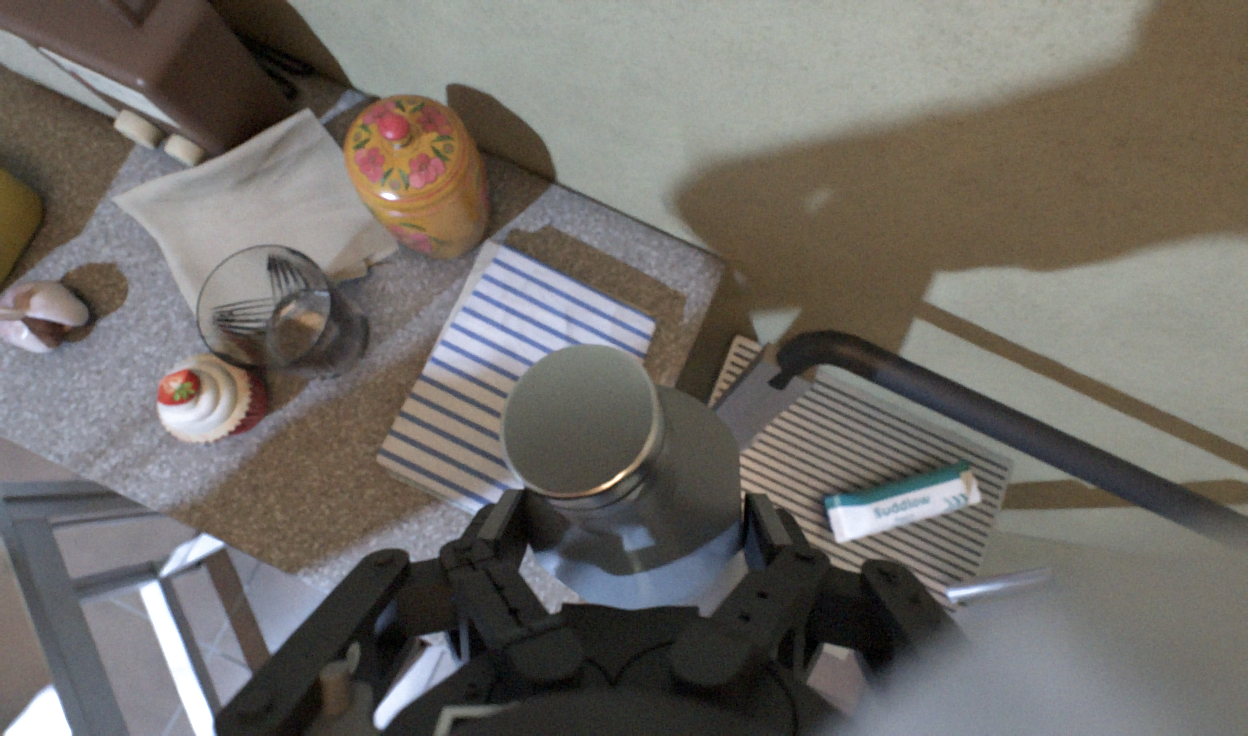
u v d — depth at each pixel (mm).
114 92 405
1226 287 296
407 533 459
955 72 250
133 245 487
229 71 425
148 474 455
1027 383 489
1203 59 204
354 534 456
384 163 383
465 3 351
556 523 169
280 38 503
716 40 292
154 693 1184
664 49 314
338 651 110
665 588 166
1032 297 375
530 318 457
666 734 60
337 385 476
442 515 463
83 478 1250
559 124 433
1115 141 248
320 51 493
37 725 476
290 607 1229
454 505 458
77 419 459
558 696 66
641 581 165
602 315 462
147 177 498
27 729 475
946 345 489
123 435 459
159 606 1089
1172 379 391
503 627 108
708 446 176
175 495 453
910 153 305
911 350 529
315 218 496
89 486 614
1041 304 378
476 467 433
